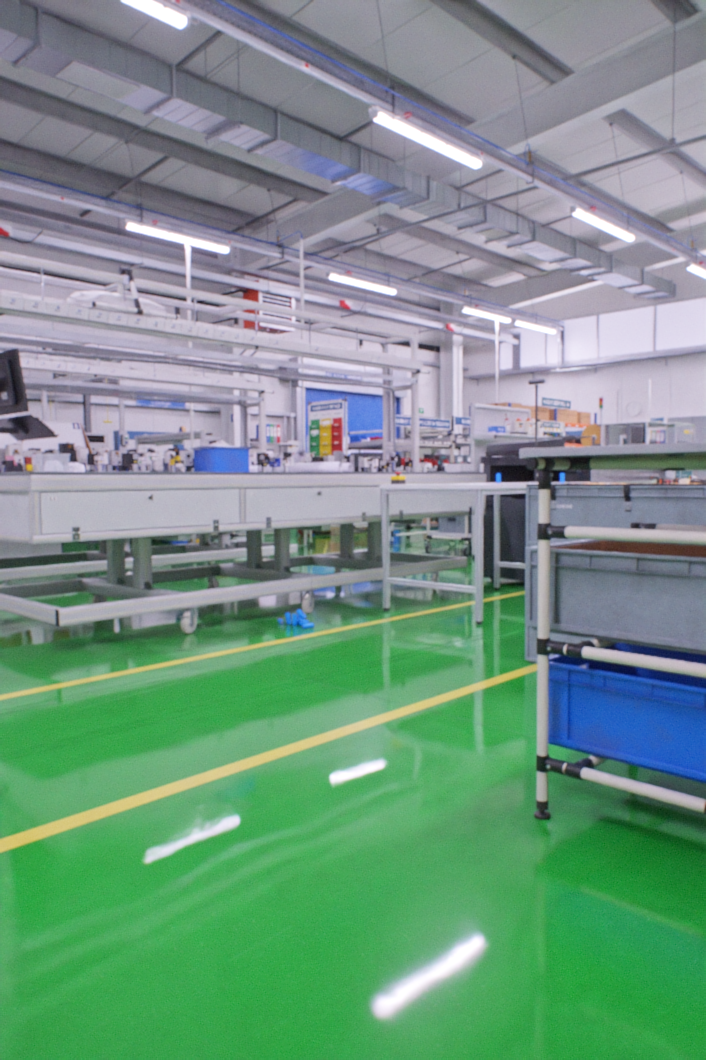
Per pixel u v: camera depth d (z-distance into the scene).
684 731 1.811
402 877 1.690
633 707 1.893
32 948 1.444
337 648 3.989
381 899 1.602
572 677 2.002
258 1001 1.292
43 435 4.150
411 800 2.094
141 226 9.304
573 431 15.945
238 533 9.596
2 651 3.985
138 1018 1.253
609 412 15.929
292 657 3.795
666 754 1.843
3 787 2.207
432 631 4.412
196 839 1.877
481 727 2.704
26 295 4.289
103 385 6.535
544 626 1.943
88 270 4.349
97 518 3.886
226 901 1.600
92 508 3.865
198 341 5.262
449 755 2.433
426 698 3.066
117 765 2.371
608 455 1.828
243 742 2.570
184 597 4.356
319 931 1.491
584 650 1.869
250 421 13.951
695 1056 1.161
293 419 14.548
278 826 1.944
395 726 2.722
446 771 2.300
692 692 1.794
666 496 3.135
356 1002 1.287
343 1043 1.194
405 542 10.627
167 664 3.670
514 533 6.186
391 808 2.045
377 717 2.826
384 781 2.228
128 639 4.261
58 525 3.744
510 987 1.322
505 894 1.617
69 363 6.214
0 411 4.198
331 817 1.993
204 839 1.877
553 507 3.504
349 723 2.760
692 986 1.320
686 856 1.773
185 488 4.245
